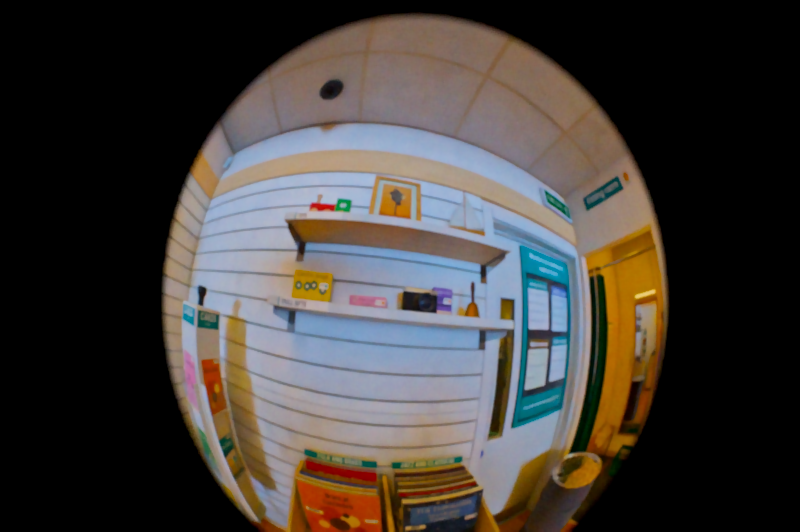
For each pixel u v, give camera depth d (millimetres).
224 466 194
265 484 505
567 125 526
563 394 1082
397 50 377
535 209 1041
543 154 884
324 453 657
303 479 435
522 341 1037
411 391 774
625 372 1073
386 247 805
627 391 926
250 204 690
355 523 407
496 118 762
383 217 620
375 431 723
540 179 1135
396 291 808
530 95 482
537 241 1074
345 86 586
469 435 800
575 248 1153
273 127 676
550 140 736
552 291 1141
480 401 831
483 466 917
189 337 236
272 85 307
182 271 393
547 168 995
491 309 890
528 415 1001
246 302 654
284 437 620
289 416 646
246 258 670
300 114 683
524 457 982
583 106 273
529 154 949
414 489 547
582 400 963
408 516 437
